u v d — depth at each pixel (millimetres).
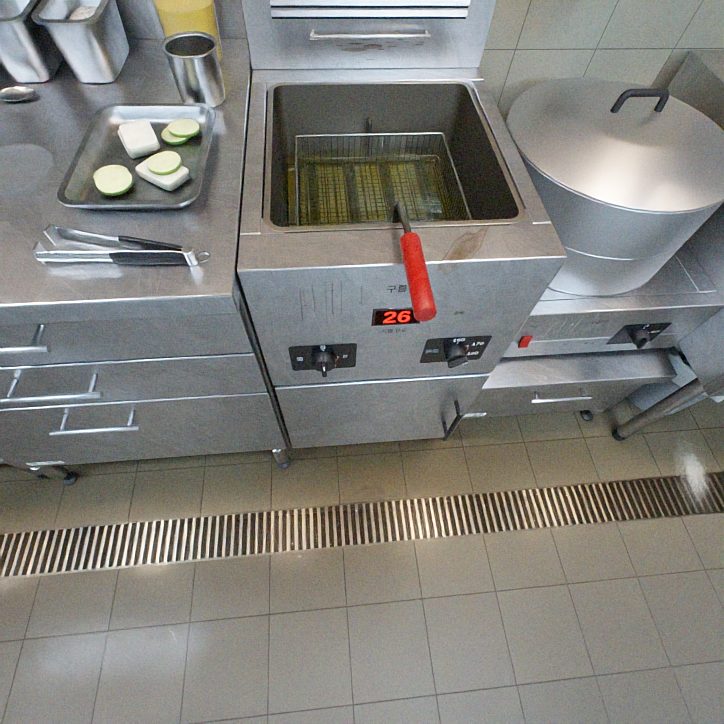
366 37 751
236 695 980
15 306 500
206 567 1115
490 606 1090
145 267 535
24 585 1081
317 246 564
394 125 858
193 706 968
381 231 582
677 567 1152
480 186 754
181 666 1005
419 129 870
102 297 508
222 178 630
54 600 1066
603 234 773
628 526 1204
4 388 719
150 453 1058
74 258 522
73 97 729
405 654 1031
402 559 1140
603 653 1045
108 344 634
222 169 641
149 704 967
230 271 536
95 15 674
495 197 693
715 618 1092
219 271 535
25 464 1048
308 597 1087
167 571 1107
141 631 1038
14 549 1132
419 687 999
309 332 671
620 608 1097
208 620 1054
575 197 745
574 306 897
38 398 677
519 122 827
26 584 1082
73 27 673
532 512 1292
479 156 750
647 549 1173
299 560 1131
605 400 1236
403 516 1198
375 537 1167
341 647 1034
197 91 693
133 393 775
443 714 975
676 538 1191
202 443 1029
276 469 1256
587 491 1252
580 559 1155
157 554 1128
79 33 681
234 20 831
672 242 797
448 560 1143
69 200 558
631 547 1175
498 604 1093
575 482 1264
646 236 764
